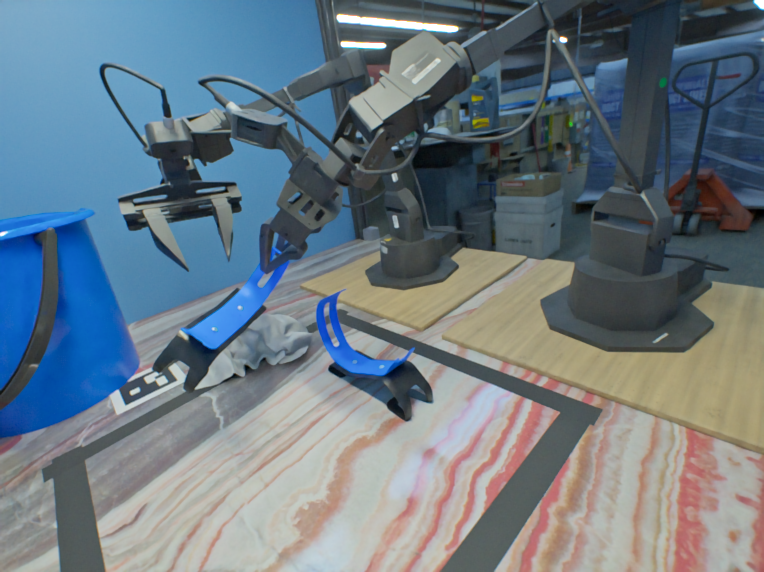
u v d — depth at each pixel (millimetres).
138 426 484
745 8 12102
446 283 752
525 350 503
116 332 577
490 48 350
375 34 10784
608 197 501
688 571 256
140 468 416
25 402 488
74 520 364
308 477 373
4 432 498
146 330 770
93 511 371
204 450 428
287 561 300
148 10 730
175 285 864
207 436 449
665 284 470
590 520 296
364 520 323
